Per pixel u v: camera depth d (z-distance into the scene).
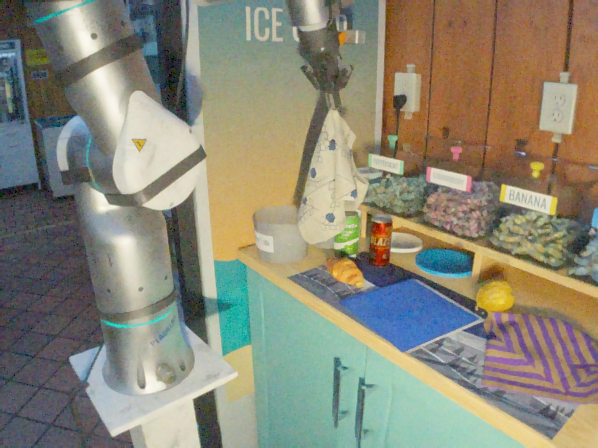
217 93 1.047
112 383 0.662
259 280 1.175
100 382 0.678
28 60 5.000
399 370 0.797
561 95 0.928
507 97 1.078
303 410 1.153
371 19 1.268
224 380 0.701
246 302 1.284
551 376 0.654
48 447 1.557
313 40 0.773
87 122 0.481
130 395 0.651
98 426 1.690
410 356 0.740
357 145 1.376
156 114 0.498
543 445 0.543
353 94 1.308
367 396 0.894
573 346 0.723
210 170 1.096
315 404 1.093
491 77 1.108
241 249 1.187
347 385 0.945
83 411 1.766
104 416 0.606
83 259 3.273
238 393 1.367
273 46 1.101
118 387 0.656
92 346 2.221
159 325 0.650
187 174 0.554
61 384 1.922
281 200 1.257
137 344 0.639
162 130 0.508
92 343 2.247
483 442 0.663
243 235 1.212
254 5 1.035
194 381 0.689
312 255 1.147
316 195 0.928
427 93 1.282
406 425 0.823
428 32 1.225
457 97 1.201
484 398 0.631
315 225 0.949
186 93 1.011
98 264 0.596
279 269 1.070
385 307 0.880
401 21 1.292
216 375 0.704
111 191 0.536
